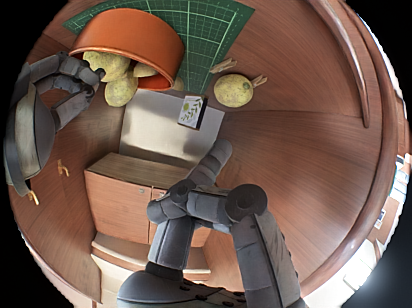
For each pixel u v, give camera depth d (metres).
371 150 0.083
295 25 0.056
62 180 0.207
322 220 0.160
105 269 0.339
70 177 0.255
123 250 0.426
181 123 0.560
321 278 0.076
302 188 0.238
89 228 0.351
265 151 0.393
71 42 0.072
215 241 0.532
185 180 0.069
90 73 0.073
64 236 0.150
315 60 0.088
